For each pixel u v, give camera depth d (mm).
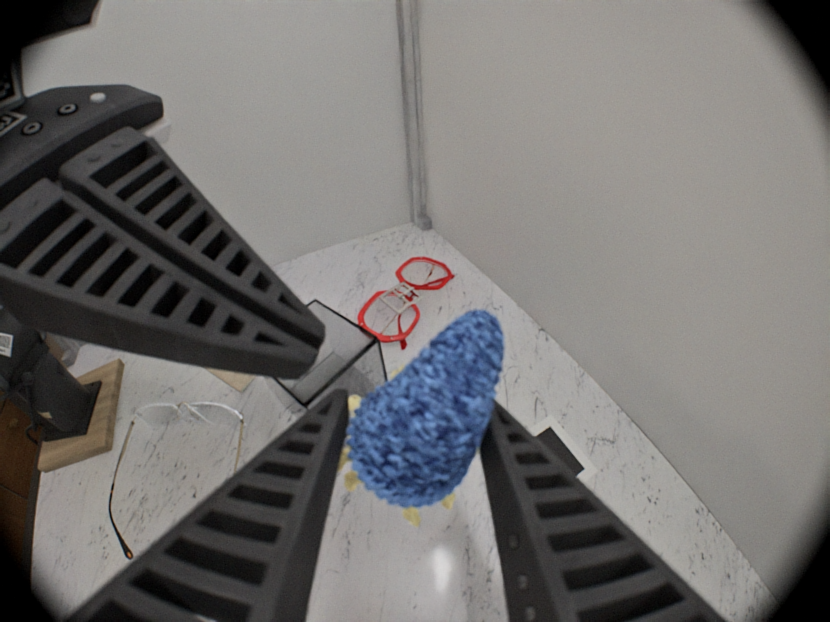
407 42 318
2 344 150
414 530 202
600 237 225
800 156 73
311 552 52
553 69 192
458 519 206
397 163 445
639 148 164
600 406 262
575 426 251
